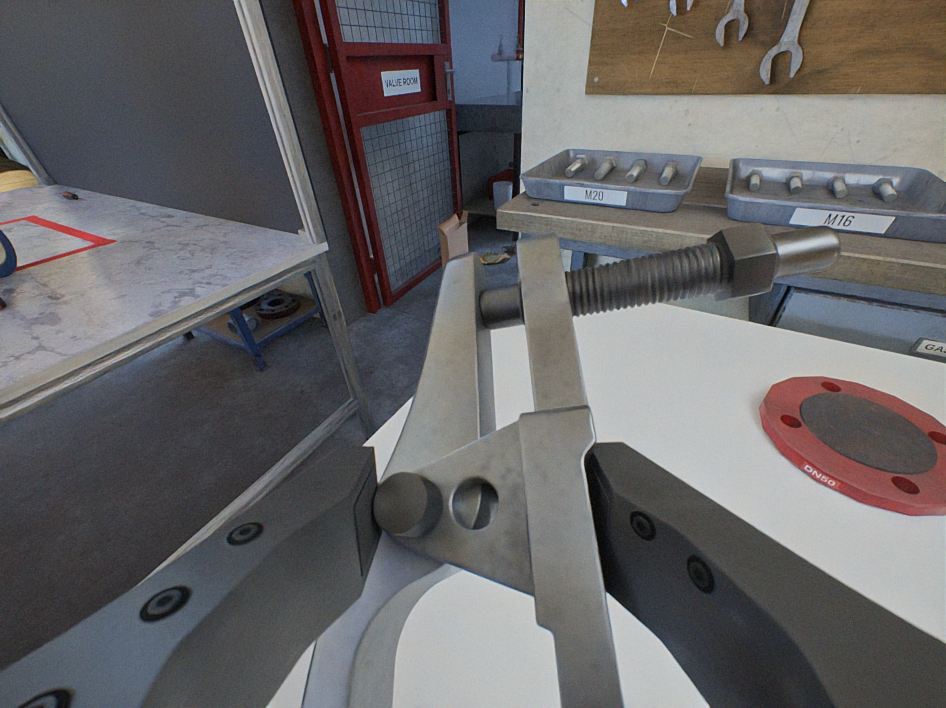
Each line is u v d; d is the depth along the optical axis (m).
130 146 1.148
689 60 0.826
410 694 0.243
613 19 0.847
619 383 0.465
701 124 0.889
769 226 0.597
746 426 0.406
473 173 3.067
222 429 1.461
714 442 0.391
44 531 1.158
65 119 1.239
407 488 0.091
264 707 0.064
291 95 1.439
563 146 1.051
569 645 0.073
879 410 0.394
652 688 0.241
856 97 0.757
